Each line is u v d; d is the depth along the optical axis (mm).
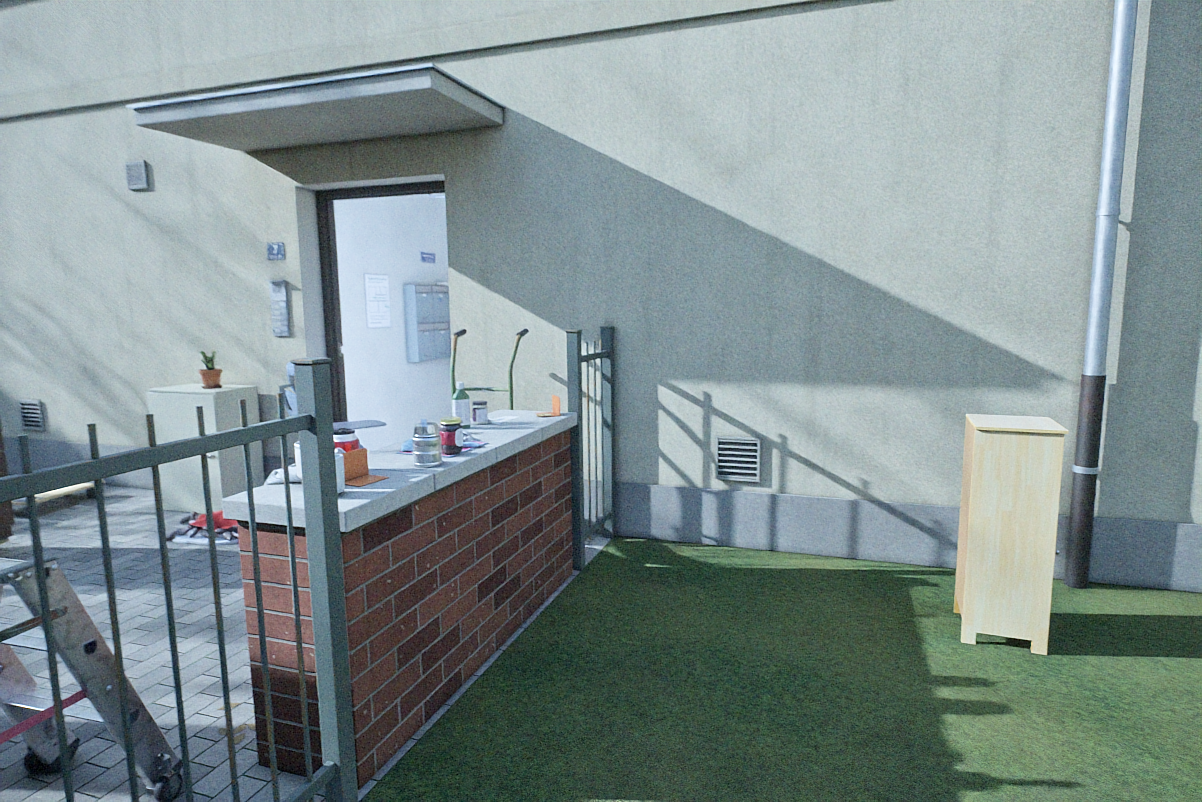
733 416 3803
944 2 3226
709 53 3586
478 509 2574
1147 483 3229
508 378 3844
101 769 2076
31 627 1607
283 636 1981
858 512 3650
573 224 3946
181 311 4967
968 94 3245
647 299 3868
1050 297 3251
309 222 4652
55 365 5457
